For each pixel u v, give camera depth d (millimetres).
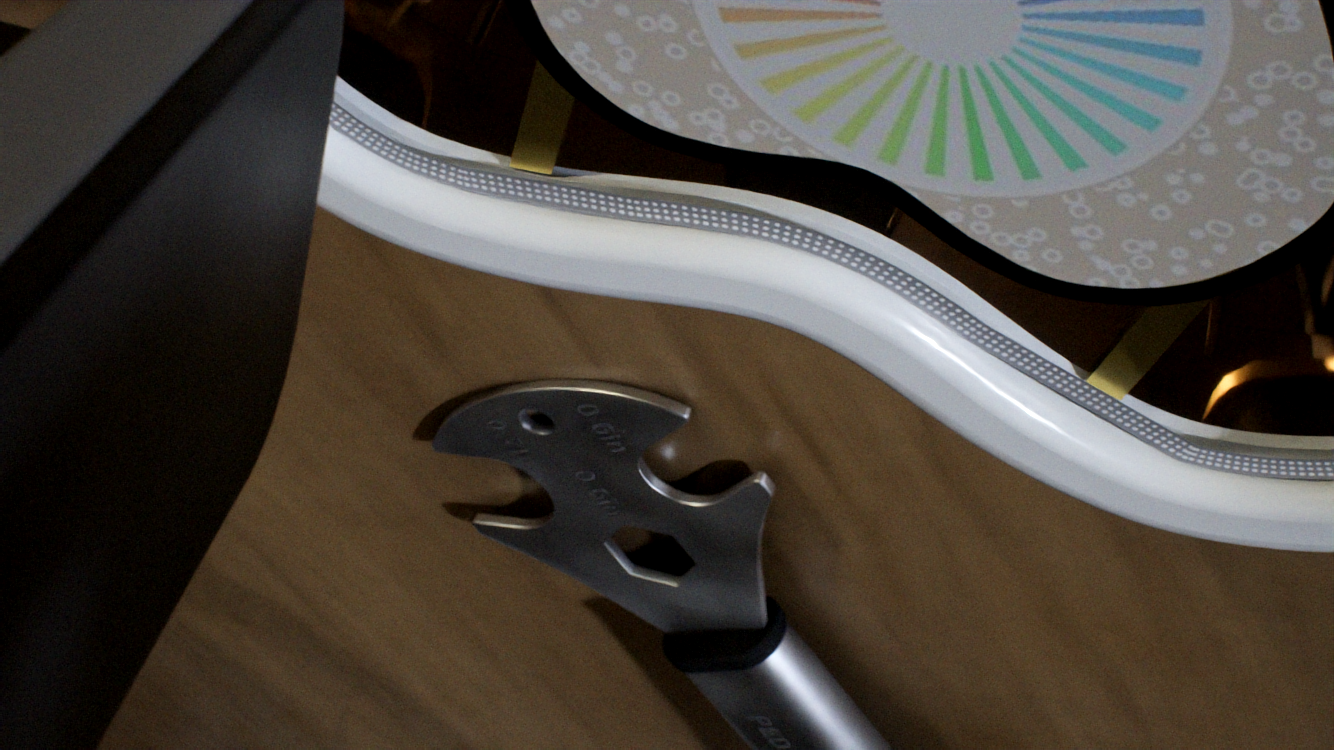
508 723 447
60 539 53
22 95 55
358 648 436
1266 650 327
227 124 60
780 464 322
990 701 370
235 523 401
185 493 68
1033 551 322
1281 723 346
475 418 333
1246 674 335
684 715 415
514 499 358
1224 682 339
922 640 358
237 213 65
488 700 439
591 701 423
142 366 57
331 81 75
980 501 314
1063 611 335
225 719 499
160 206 55
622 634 392
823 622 363
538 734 447
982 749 388
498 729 452
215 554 417
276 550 406
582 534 350
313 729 487
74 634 57
